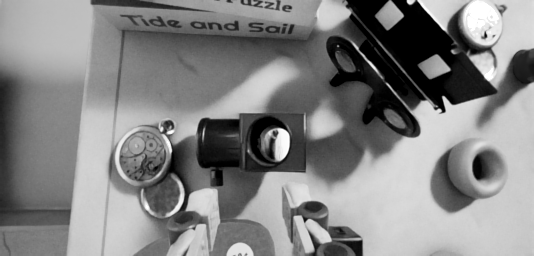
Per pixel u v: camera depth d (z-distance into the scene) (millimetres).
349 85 257
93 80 235
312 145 249
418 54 225
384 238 249
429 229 253
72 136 689
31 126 682
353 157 252
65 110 693
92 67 235
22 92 686
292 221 109
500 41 277
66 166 682
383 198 251
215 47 247
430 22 197
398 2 205
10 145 673
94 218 226
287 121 189
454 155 248
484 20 266
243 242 201
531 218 265
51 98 692
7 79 685
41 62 696
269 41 253
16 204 664
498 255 258
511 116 271
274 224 240
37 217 621
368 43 257
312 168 247
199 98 242
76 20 713
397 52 235
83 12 716
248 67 249
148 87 239
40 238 888
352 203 248
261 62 250
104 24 239
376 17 235
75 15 714
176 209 231
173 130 231
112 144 232
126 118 235
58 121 689
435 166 259
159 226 230
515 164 267
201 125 205
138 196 231
